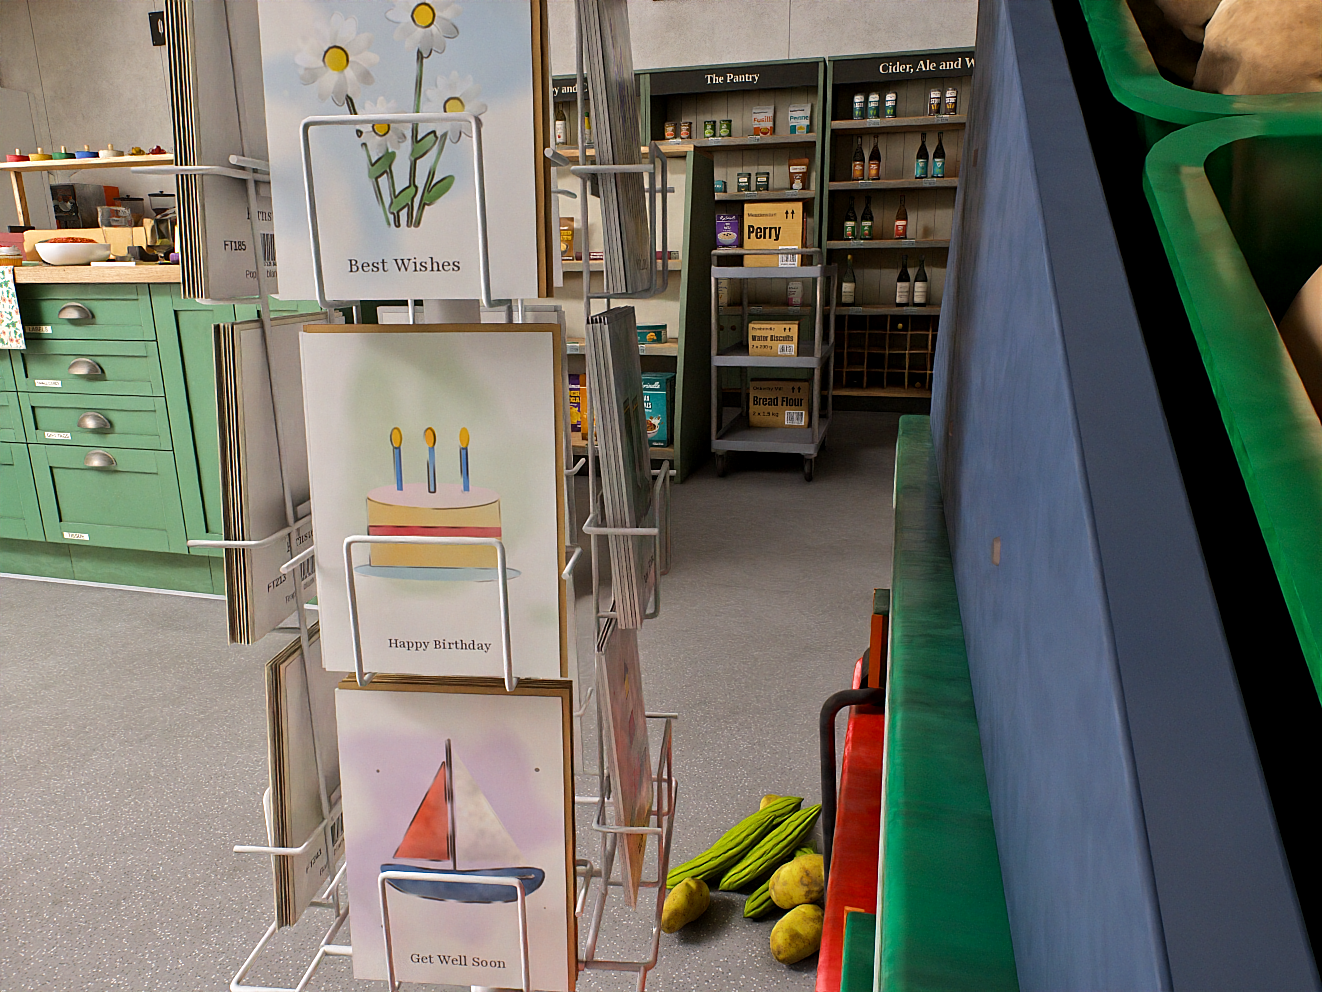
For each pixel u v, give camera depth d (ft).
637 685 2.106
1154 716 0.417
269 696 1.673
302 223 1.368
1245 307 0.598
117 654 6.880
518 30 1.293
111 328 7.331
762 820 4.205
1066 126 0.877
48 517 8.026
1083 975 0.457
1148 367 0.598
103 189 21.673
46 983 3.719
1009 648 0.789
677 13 17.882
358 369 1.447
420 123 1.327
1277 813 0.603
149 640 7.132
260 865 4.437
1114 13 1.025
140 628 7.372
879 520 10.192
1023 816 0.666
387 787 1.611
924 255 16.619
